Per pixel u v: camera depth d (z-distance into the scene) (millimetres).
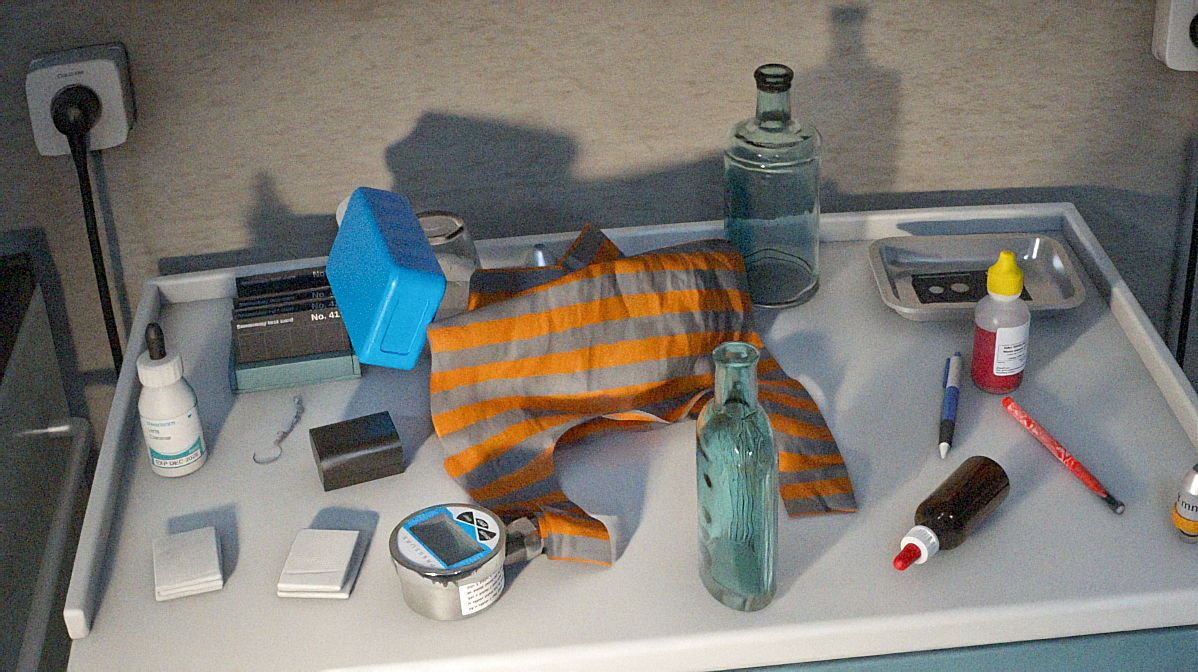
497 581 1122
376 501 1212
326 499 1214
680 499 1211
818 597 1134
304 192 1445
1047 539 1180
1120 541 1179
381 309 1210
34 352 1357
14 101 1338
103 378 1526
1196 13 1411
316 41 1358
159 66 1345
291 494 1219
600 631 1109
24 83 1330
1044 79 1476
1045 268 1449
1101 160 1536
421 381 1326
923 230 1492
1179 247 1606
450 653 1094
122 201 1418
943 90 1472
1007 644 1159
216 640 1103
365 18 1352
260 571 1155
